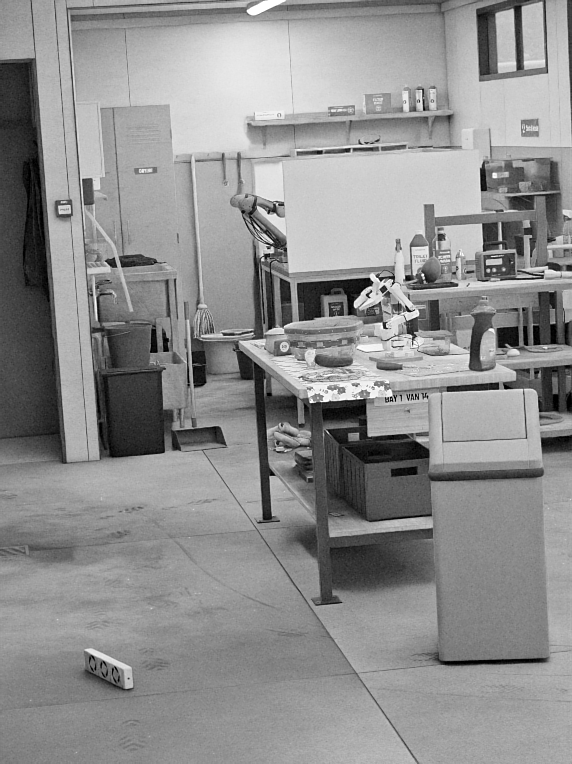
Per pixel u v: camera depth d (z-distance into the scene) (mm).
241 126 13462
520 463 5682
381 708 5428
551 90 11169
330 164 10334
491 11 12392
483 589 5751
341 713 5400
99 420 10115
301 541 7656
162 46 13294
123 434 9887
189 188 13460
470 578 5749
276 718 5389
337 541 6633
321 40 13475
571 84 1295
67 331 9739
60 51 9543
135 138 12729
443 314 9655
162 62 13309
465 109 13213
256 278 13628
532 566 5726
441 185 10448
